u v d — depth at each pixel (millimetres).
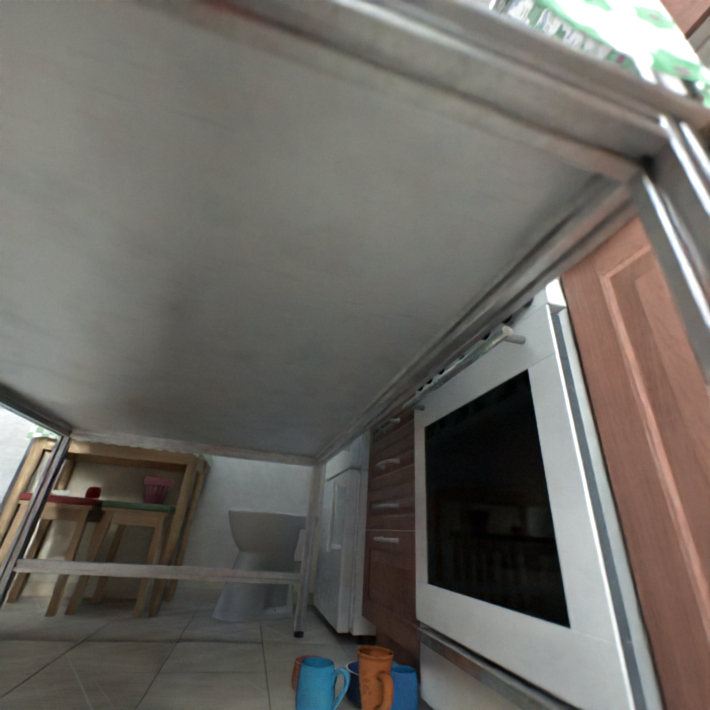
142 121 324
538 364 638
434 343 622
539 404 619
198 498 2122
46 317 665
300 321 615
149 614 1552
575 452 530
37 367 900
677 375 449
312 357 739
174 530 1700
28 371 931
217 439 1514
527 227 401
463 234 417
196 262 495
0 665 960
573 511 516
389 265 473
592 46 451
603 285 580
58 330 709
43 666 974
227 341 701
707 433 408
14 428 1840
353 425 1120
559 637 502
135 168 369
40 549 1866
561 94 248
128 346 753
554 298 656
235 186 380
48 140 347
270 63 277
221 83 292
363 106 300
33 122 332
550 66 260
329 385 872
